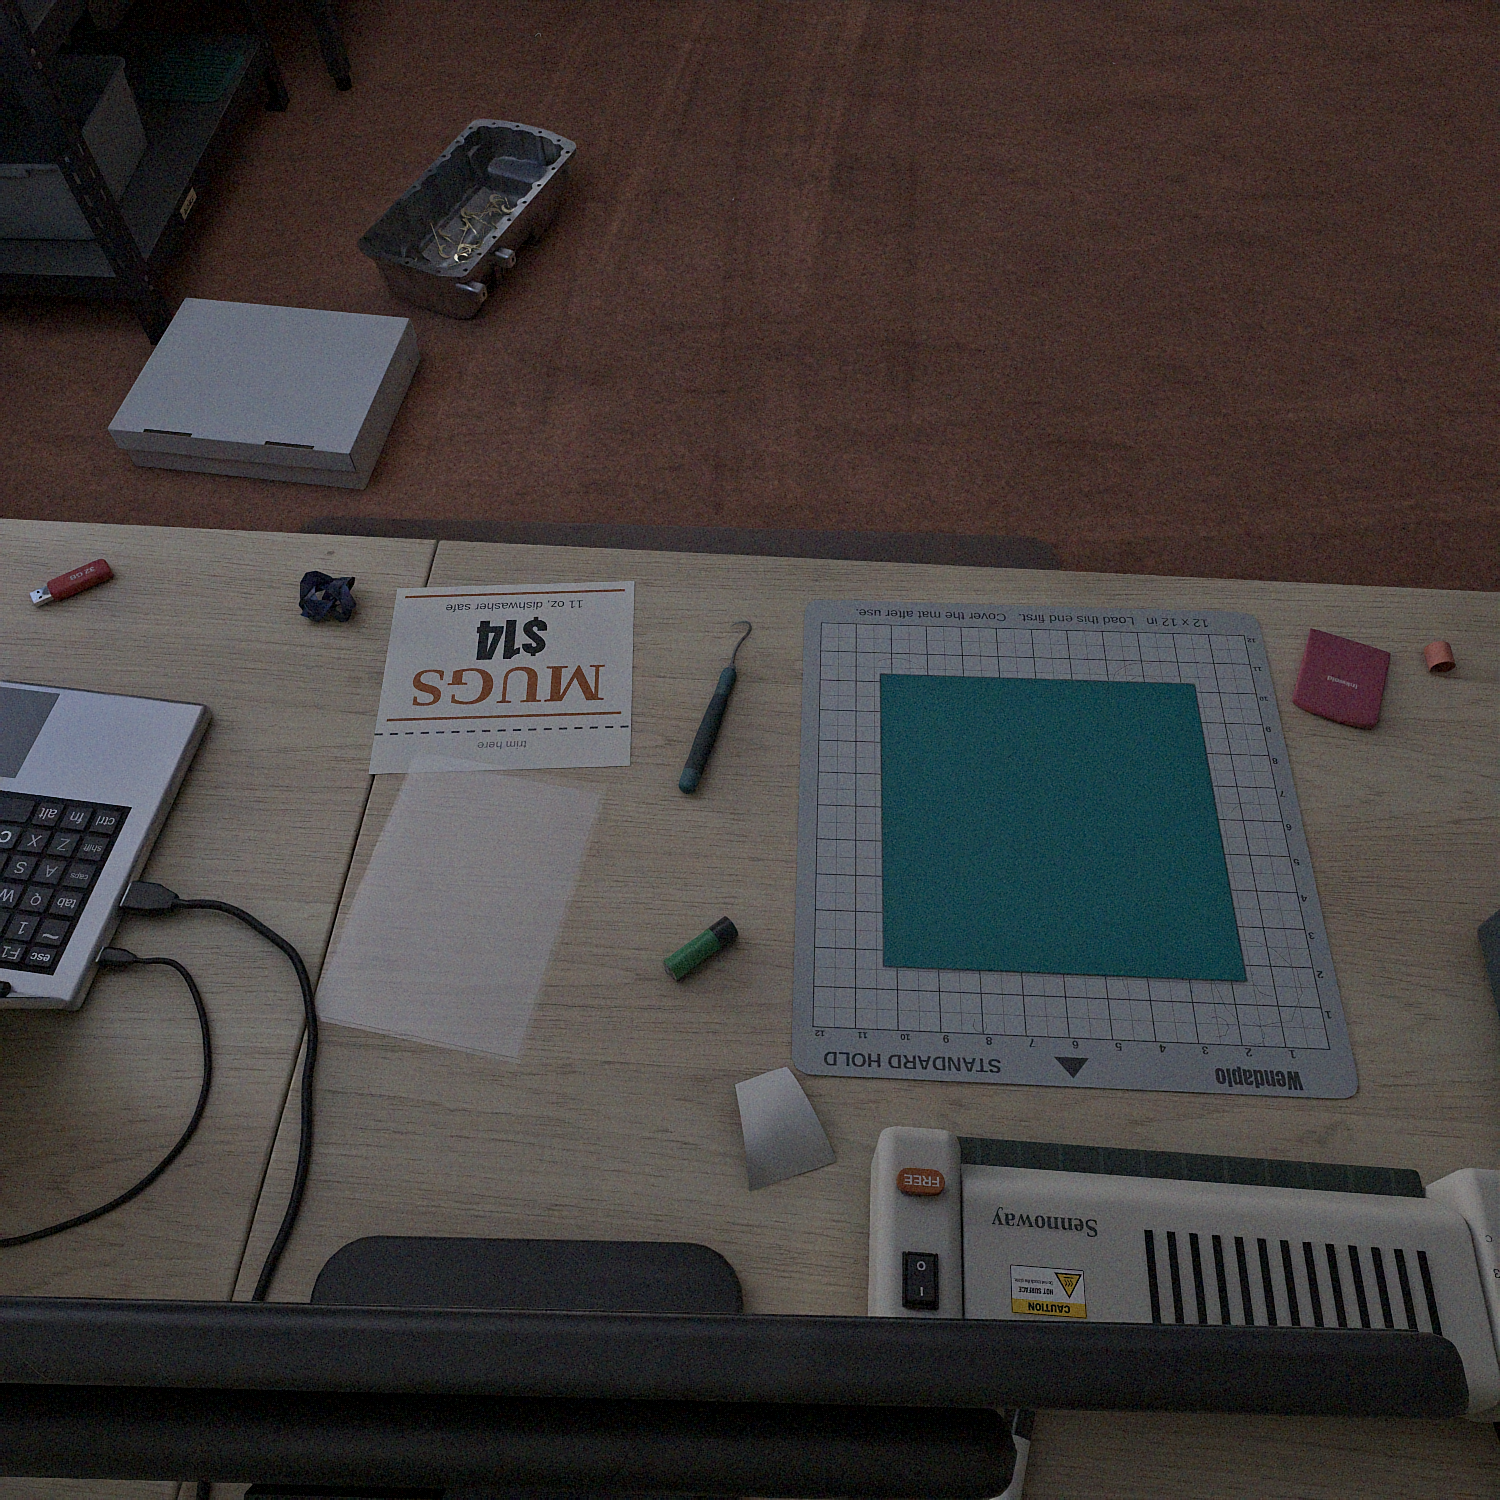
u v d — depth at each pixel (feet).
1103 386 6.851
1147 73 8.494
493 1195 2.259
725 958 2.499
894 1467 0.970
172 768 2.699
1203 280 7.320
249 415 6.406
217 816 2.691
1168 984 2.453
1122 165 7.936
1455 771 2.708
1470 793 2.678
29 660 2.924
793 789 2.707
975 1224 2.011
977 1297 1.955
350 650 2.926
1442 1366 0.814
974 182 7.862
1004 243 7.531
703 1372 0.819
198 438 6.326
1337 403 6.754
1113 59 8.592
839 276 7.386
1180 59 8.580
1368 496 6.387
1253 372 6.894
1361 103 8.267
